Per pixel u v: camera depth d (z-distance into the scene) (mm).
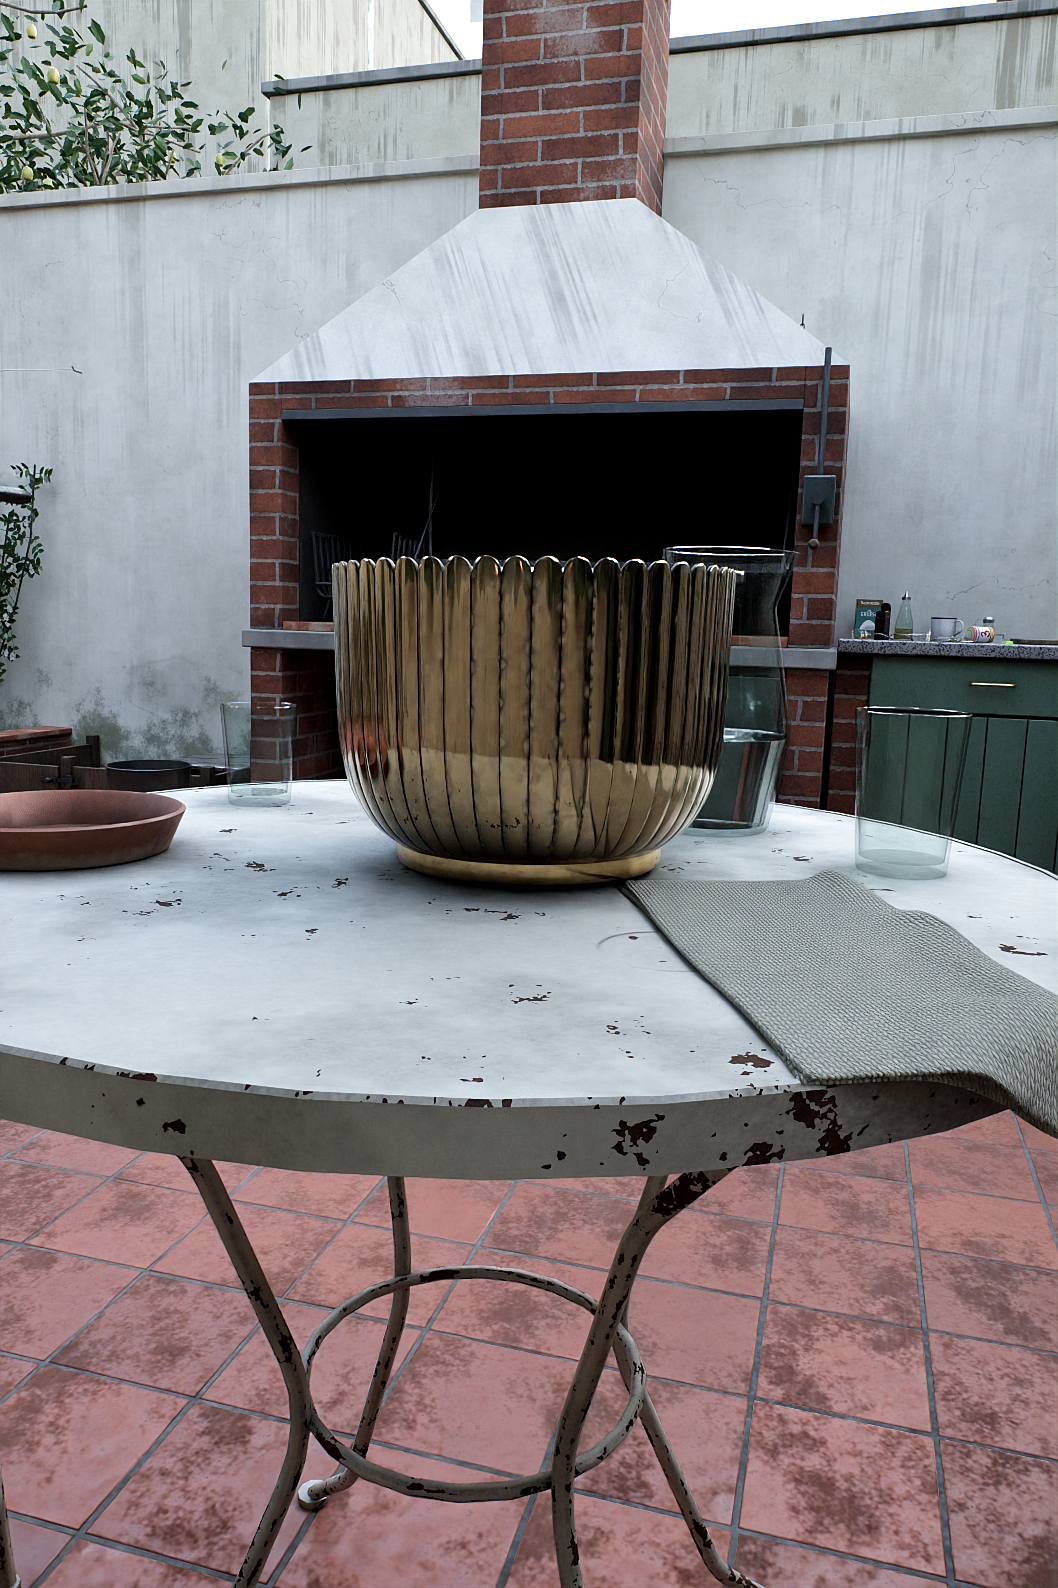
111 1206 1674
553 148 3602
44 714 4988
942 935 558
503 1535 1094
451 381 3521
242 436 4549
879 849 811
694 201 3961
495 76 3620
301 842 772
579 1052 410
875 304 3848
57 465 4799
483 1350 1370
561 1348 1378
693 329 3359
